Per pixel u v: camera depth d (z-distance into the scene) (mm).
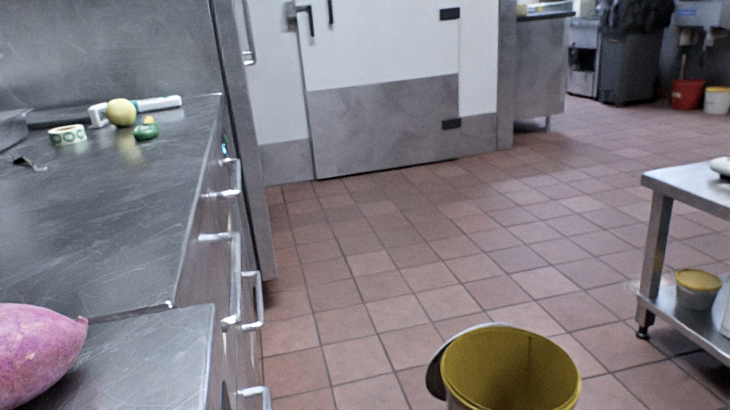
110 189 742
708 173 1401
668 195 1368
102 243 555
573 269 2033
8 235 604
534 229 2405
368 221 2679
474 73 3411
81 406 315
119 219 621
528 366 1257
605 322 1697
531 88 3785
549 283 1954
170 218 608
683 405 1340
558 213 2551
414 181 3201
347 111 3226
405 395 1469
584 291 1885
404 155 3416
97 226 605
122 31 1503
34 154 1012
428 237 2426
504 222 2507
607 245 2193
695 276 1483
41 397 327
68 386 335
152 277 469
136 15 1496
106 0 1466
